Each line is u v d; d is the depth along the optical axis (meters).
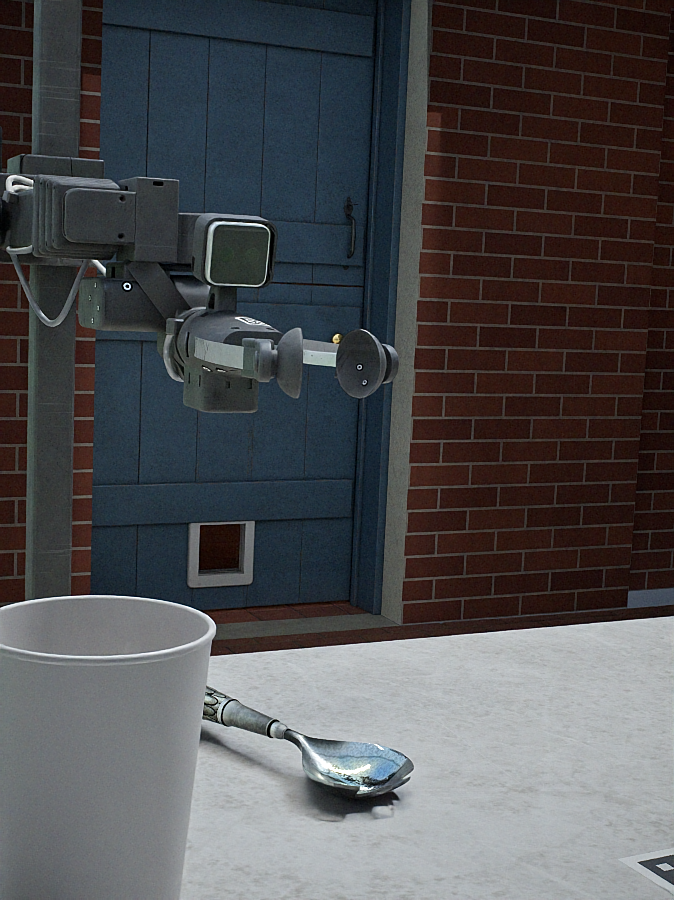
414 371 4.117
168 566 4.200
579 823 0.614
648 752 0.714
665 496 4.866
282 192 4.190
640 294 4.439
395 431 4.235
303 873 0.549
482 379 4.225
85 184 0.919
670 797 0.651
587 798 0.645
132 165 3.977
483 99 4.089
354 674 0.835
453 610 4.297
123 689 0.443
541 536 4.403
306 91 4.178
